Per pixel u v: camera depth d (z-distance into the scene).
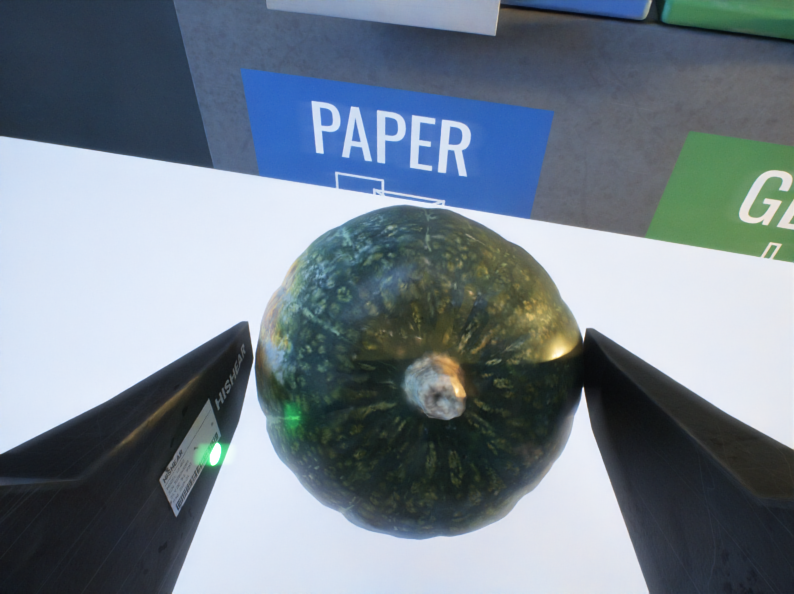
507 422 0.106
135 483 0.085
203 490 0.107
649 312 0.264
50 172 0.330
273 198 0.317
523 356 0.107
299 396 0.106
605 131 0.436
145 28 1.041
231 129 0.519
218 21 0.448
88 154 0.344
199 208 0.309
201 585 0.177
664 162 0.441
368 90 0.459
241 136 0.522
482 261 0.109
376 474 0.106
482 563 0.184
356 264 0.109
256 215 0.306
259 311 0.258
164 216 0.304
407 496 0.106
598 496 0.201
